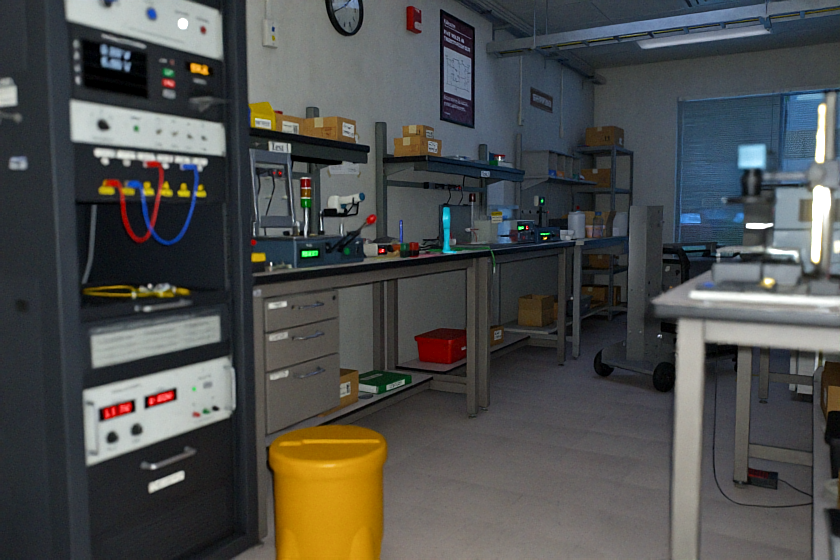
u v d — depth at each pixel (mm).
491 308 5544
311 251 2443
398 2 4151
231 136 1953
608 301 7069
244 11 1944
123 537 1710
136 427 1718
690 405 1429
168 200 1790
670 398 4069
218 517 1985
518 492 2688
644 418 3668
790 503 2576
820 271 1416
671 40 6558
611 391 4237
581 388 4314
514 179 4934
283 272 2210
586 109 7605
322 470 1911
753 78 7036
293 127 2953
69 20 1535
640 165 7657
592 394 4167
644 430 3462
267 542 2282
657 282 4605
